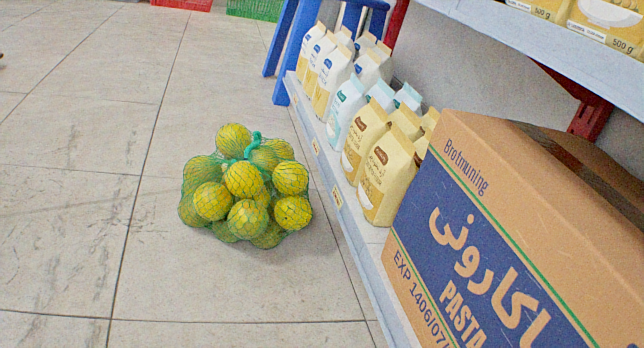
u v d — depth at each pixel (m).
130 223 0.756
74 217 0.721
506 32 0.383
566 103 0.683
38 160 0.831
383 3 1.314
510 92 0.823
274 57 1.606
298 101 1.143
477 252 0.421
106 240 0.698
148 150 0.985
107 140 0.972
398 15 1.280
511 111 0.818
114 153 0.933
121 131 1.024
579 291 0.300
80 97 1.129
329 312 0.697
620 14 0.298
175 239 0.750
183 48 1.732
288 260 0.782
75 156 0.881
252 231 0.692
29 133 0.907
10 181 0.747
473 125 0.470
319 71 1.084
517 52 0.806
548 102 0.723
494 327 0.385
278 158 0.752
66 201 0.751
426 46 1.153
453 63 1.023
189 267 0.702
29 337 0.496
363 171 0.733
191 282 0.675
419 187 0.541
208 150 1.050
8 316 0.509
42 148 0.872
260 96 1.452
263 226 0.703
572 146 0.520
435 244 0.494
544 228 0.344
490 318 0.392
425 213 0.521
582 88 0.561
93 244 0.681
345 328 0.676
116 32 1.740
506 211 0.388
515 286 0.366
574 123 0.634
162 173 0.915
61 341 0.510
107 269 0.645
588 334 0.286
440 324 0.468
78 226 0.706
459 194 0.459
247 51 1.905
